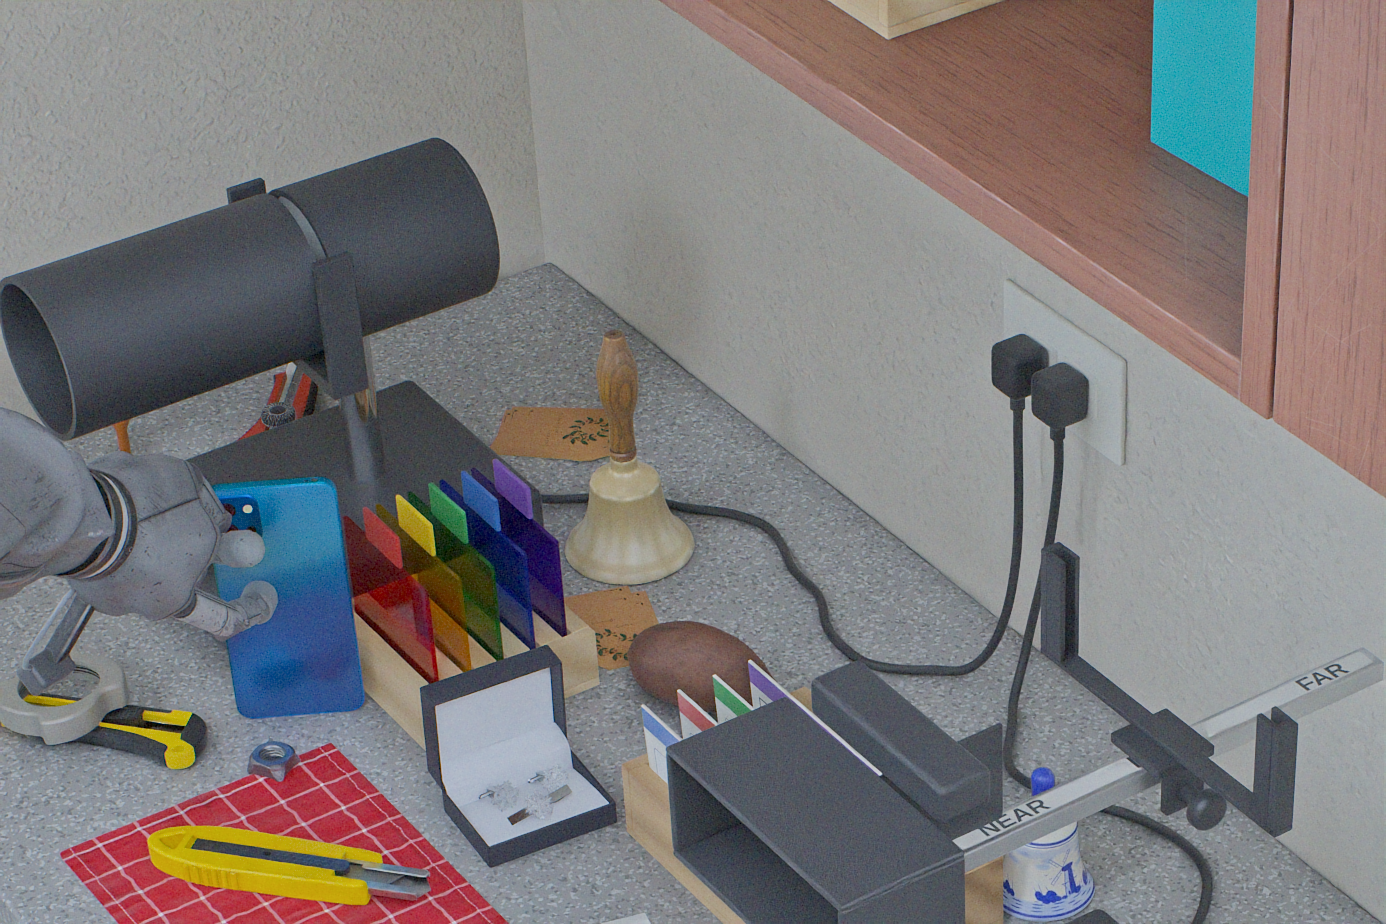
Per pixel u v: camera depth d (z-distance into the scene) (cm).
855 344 239.8
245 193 232.0
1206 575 216.5
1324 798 215.4
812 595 239.1
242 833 218.3
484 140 263.9
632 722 229.3
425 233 229.7
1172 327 154.3
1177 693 224.1
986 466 232.2
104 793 223.9
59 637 207.9
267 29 248.8
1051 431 219.3
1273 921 215.0
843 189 233.5
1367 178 140.0
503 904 216.1
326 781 224.7
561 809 220.9
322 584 224.0
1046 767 212.0
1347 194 141.3
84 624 207.9
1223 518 212.8
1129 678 228.0
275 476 241.7
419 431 245.7
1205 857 219.4
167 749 225.0
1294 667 212.7
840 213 235.0
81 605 207.4
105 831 221.2
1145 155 164.3
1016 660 234.2
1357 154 139.9
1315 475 203.8
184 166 250.5
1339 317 144.7
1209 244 158.5
